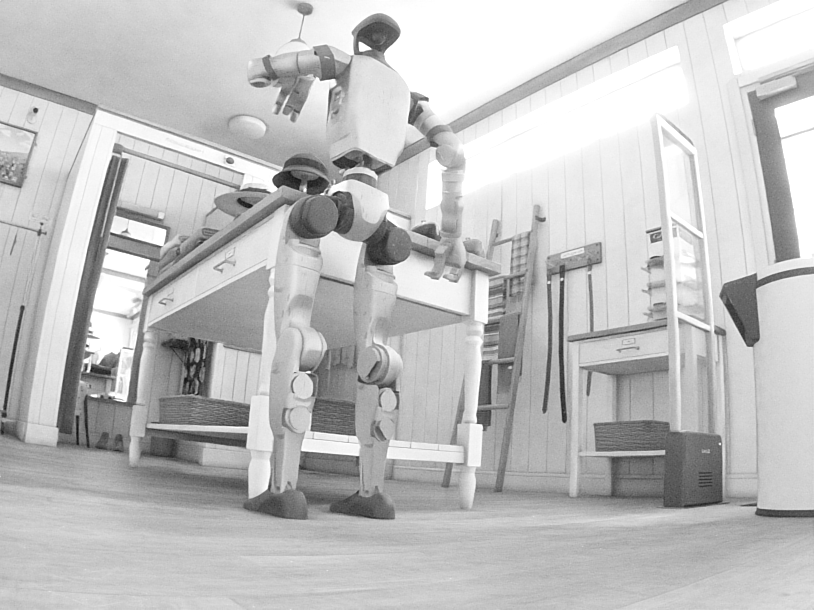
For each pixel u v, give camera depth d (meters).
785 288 1.455
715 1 3.035
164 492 1.351
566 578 0.642
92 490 1.126
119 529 0.708
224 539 0.765
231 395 3.741
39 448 2.512
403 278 1.738
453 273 1.637
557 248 3.677
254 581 0.529
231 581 0.515
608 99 3.790
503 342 3.598
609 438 2.737
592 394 3.240
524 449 3.525
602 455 2.686
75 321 3.270
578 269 3.512
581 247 3.504
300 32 3.446
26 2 3.282
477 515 1.527
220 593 0.463
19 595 0.338
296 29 3.712
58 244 3.319
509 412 3.296
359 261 1.506
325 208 1.329
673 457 1.921
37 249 4.167
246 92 4.442
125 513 0.871
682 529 1.169
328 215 1.335
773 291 1.489
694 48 3.128
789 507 1.313
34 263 4.137
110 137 3.470
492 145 4.601
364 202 1.388
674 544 0.926
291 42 3.306
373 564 0.692
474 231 4.327
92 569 0.464
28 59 3.899
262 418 1.366
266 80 1.469
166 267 2.297
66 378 3.174
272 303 1.453
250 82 1.468
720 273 2.785
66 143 4.423
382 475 1.355
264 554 0.687
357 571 0.638
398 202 5.194
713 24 3.044
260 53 3.966
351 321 2.076
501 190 4.198
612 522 1.377
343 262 1.613
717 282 2.787
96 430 4.249
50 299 3.097
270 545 0.764
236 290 1.780
